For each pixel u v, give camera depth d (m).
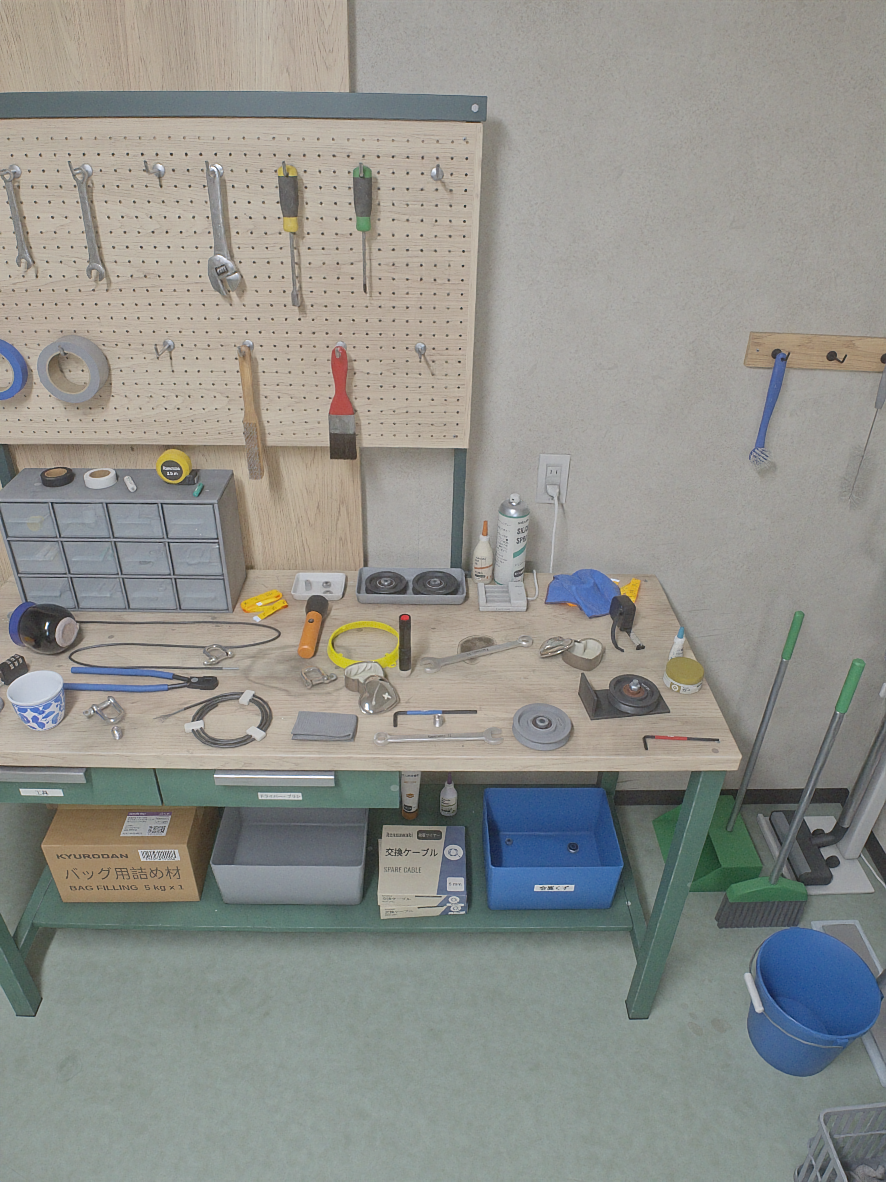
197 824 1.789
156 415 1.533
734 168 1.431
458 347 1.476
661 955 1.632
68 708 1.361
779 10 1.297
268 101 1.245
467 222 1.359
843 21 1.305
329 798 1.364
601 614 1.652
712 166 1.429
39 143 1.273
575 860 1.925
